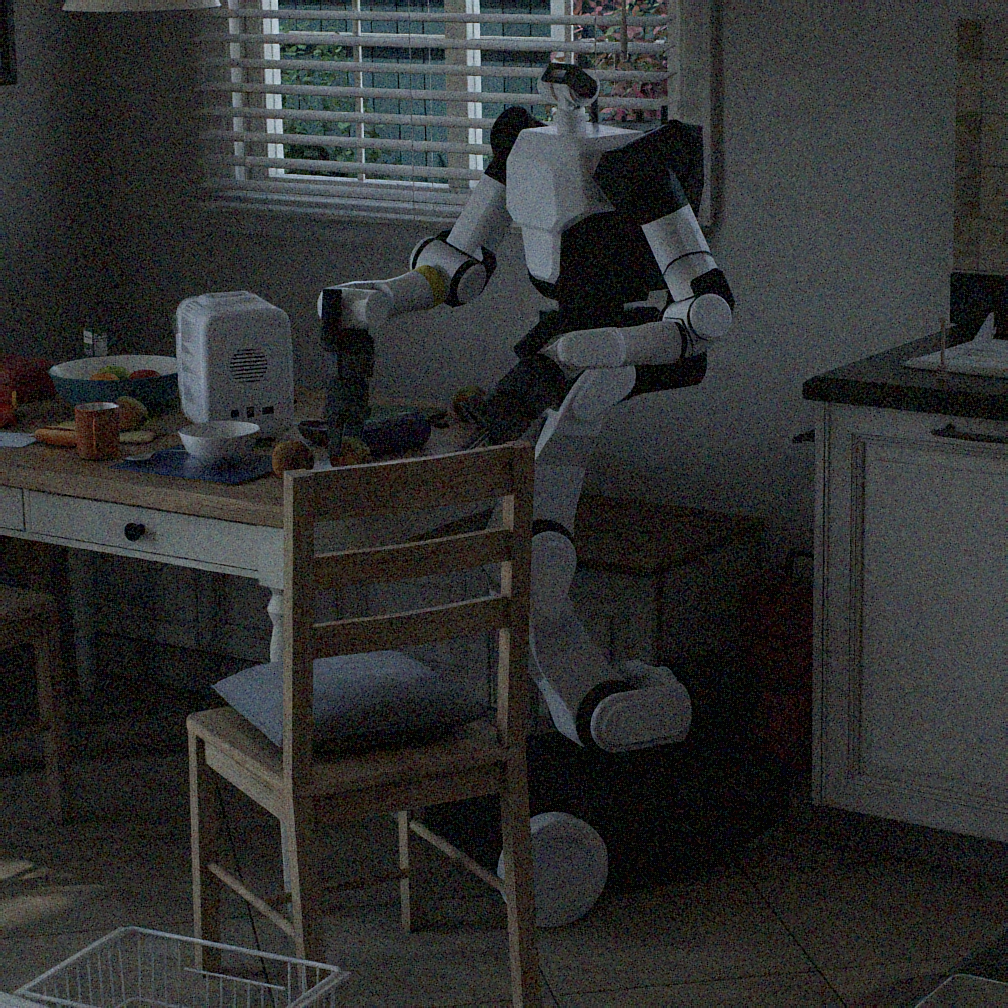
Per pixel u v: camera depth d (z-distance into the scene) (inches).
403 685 167.74
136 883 194.45
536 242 186.25
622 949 180.94
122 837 203.90
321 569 156.98
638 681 198.32
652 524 220.72
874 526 188.62
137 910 189.43
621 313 187.23
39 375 215.29
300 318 246.43
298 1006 151.05
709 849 192.04
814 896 189.43
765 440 220.86
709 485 224.85
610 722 191.89
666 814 189.63
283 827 186.42
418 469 157.42
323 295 184.62
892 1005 110.82
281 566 181.13
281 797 162.66
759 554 223.03
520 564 163.00
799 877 192.98
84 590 235.11
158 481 186.93
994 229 205.02
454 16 225.69
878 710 191.45
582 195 180.97
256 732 170.62
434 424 203.84
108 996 175.14
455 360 237.31
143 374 211.30
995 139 203.48
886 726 191.34
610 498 229.92
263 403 197.58
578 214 181.29
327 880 194.27
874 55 208.25
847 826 198.37
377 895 191.27
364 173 233.00
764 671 214.73
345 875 195.16
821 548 191.37
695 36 216.02
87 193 256.42
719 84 216.56
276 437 200.40
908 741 190.56
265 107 246.04
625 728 192.54
